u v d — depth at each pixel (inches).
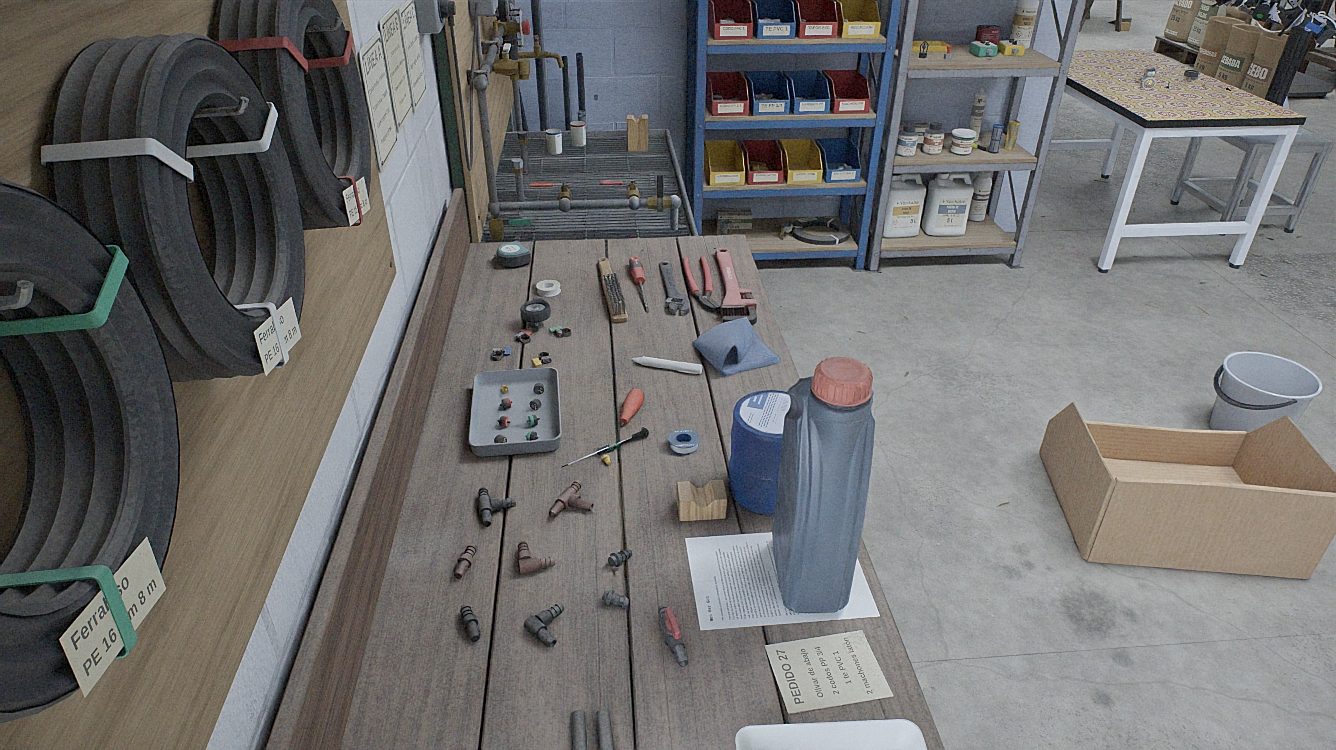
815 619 44.05
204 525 27.85
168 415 20.15
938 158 146.42
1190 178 182.01
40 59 20.54
